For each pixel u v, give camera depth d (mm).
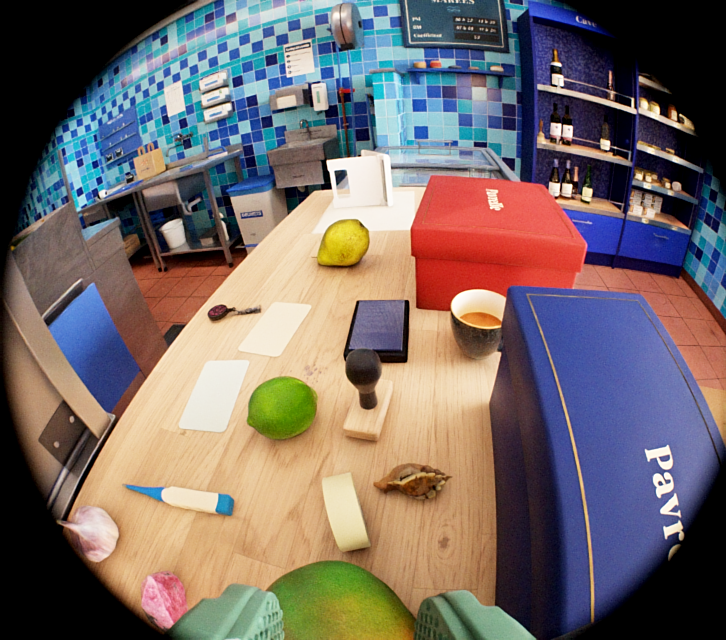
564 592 74
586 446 120
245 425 296
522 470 167
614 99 1559
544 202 409
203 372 354
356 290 462
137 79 1903
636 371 147
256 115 2190
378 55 1795
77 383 248
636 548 76
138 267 2905
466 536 201
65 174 2026
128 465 251
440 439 272
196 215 2857
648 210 1809
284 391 259
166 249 2614
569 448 121
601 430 125
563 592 74
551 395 146
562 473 113
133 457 260
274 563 191
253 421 255
